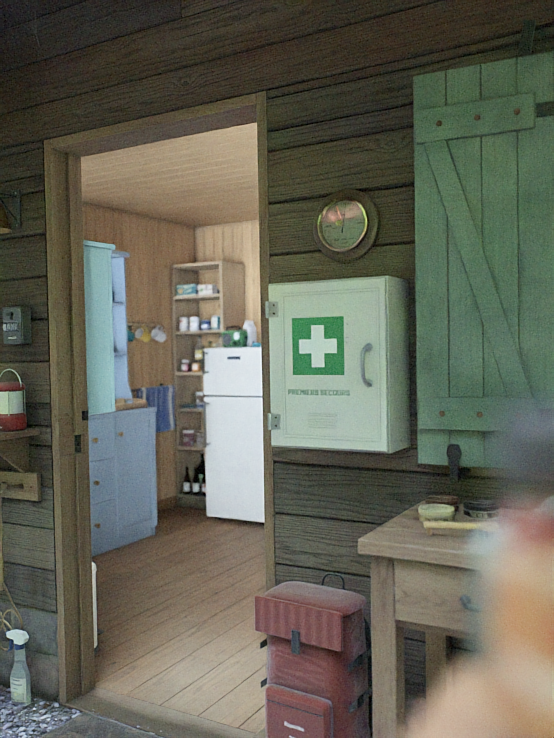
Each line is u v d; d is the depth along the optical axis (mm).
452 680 271
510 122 1671
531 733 197
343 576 2041
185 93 2246
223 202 5091
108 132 2409
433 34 1854
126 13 2350
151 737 2332
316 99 2024
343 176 1993
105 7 2393
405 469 1936
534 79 1660
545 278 1666
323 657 1794
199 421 6108
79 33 2454
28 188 2604
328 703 1770
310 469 2079
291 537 2119
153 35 2300
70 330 2627
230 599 3668
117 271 5033
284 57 2069
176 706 2575
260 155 2123
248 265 5850
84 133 2462
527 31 1695
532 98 1648
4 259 2681
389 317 1791
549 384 1671
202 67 2210
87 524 2701
